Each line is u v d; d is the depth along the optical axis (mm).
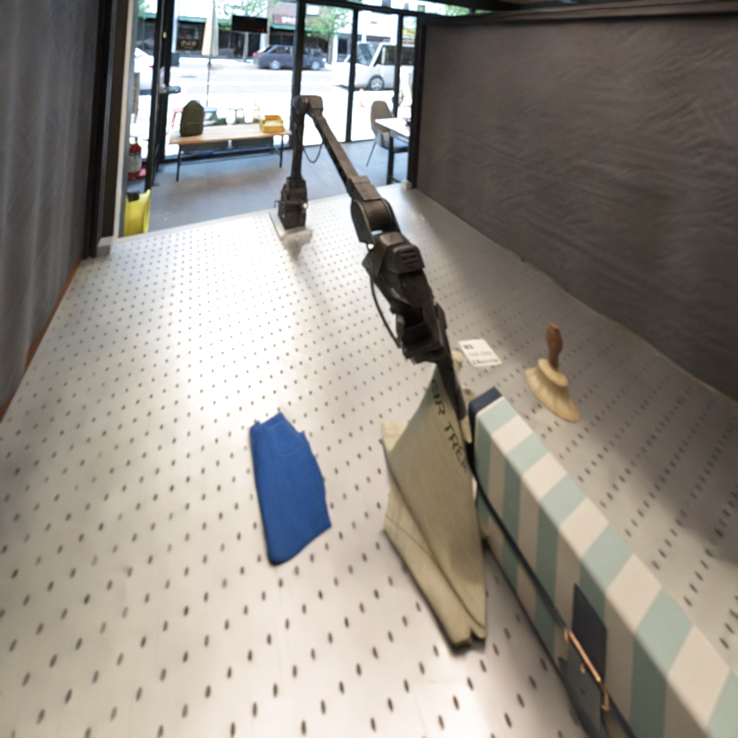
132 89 1412
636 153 682
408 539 366
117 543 355
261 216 1030
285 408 496
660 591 264
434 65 1263
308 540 365
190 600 322
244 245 881
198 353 573
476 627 312
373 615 320
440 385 399
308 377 544
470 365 583
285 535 366
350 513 389
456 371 399
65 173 671
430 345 376
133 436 450
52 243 619
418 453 393
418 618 320
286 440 451
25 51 477
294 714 271
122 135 1261
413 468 393
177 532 366
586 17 757
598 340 652
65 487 396
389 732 266
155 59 2430
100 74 799
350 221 1038
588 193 761
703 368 579
